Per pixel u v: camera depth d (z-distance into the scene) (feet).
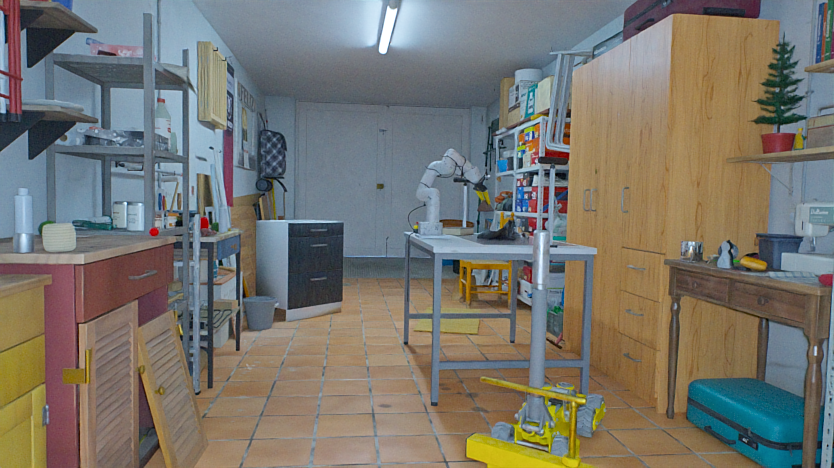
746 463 7.359
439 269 9.063
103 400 5.279
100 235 7.136
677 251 8.969
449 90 24.465
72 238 4.957
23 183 6.877
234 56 19.314
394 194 28.311
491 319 16.234
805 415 6.198
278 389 9.828
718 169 8.968
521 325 15.509
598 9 14.031
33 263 4.763
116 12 9.529
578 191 12.199
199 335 9.451
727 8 8.818
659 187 9.029
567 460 4.617
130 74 8.279
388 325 15.135
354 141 27.923
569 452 4.647
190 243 9.613
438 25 15.575
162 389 6.292
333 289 16.388
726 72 8.887
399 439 7.865
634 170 9.826
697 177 8.934
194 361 9.531
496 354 12.449
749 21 8.881
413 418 8.643
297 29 16.236
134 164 10.436
